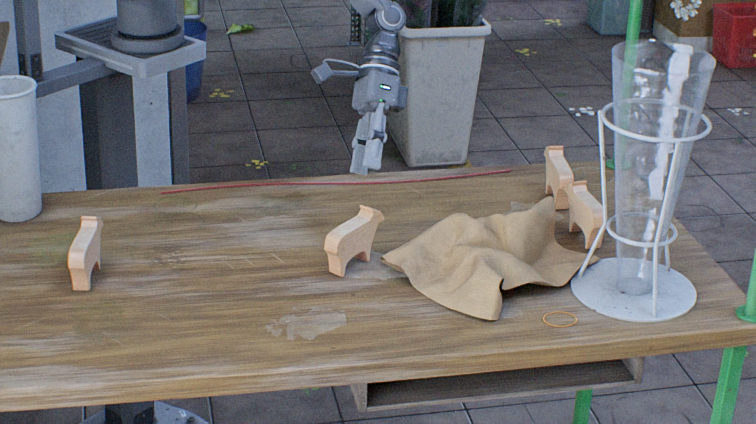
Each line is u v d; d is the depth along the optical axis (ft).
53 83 6.849
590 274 6.102
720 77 16.843
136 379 5.192
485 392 6.004
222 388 5.279
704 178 13.722
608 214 6.752
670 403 9.728
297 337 5.535
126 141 7.675
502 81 16.380
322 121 14.934
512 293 5.941
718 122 15.294
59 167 9.596
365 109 6.225
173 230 6.447
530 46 17.763
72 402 5.166
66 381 5.158
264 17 18.688
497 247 6.155
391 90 6.159
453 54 13.147
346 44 17.604
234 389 5.293
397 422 9.439
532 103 15.678
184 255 6.202
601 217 6.257
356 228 6.014
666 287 5.999
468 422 9.458
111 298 5.796
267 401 9.646
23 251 6.190
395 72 6.229
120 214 6.599
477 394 5.987
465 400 5.967
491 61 17.108
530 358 5.526
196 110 15.168
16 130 6.244
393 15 6.243
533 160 14.037
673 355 10.387
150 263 6.117
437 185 7.035
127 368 5.265
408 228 6.538
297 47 17.433
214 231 6.449
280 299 5.835
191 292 5.870
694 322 5.727
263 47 17.401
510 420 9.492
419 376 5.450
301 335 5.551
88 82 7.457
